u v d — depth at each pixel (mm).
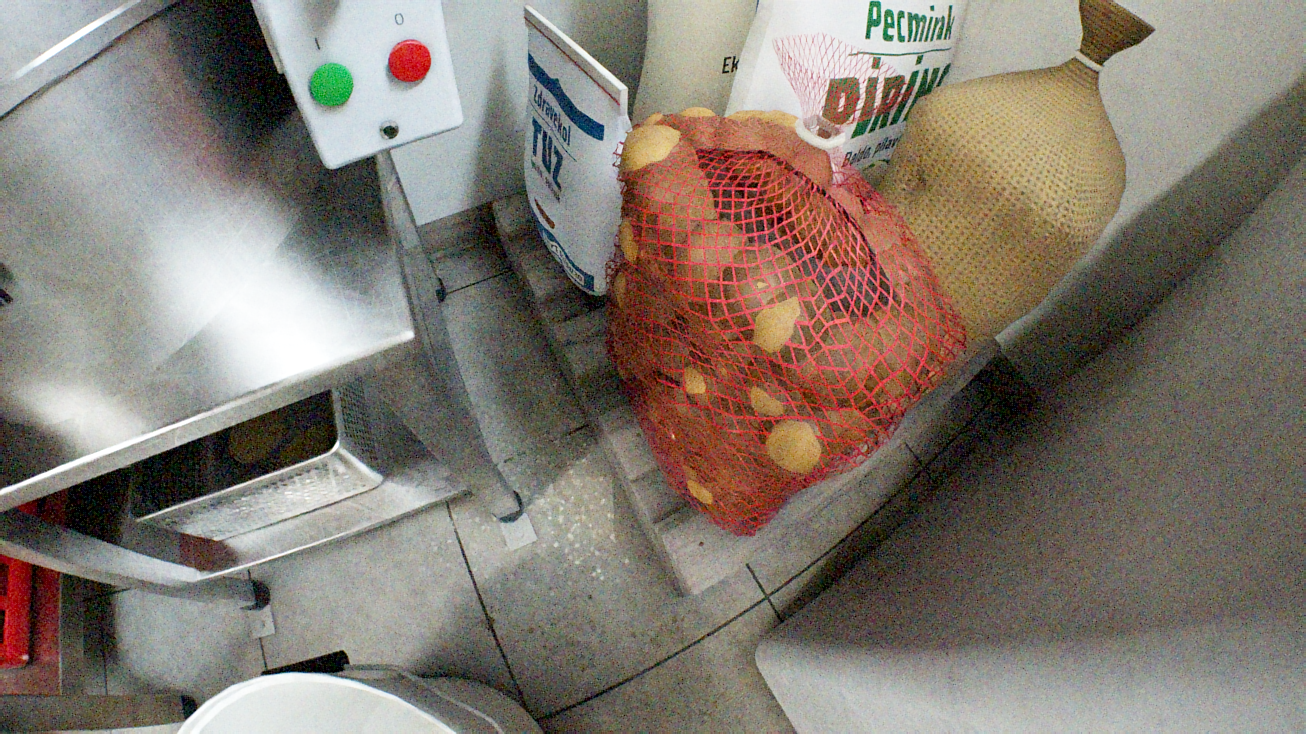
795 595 490
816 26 368
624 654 453
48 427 154
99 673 319
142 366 180
